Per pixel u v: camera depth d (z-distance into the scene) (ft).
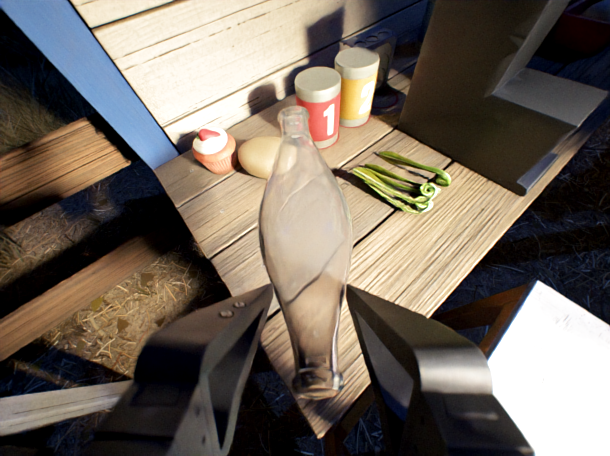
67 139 1.611
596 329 1.024
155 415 0.179
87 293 2.561
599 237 3.591
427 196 1.061
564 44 1.742
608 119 4.896
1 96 5.899
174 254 4.080
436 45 1.006
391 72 1.800
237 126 1.606
